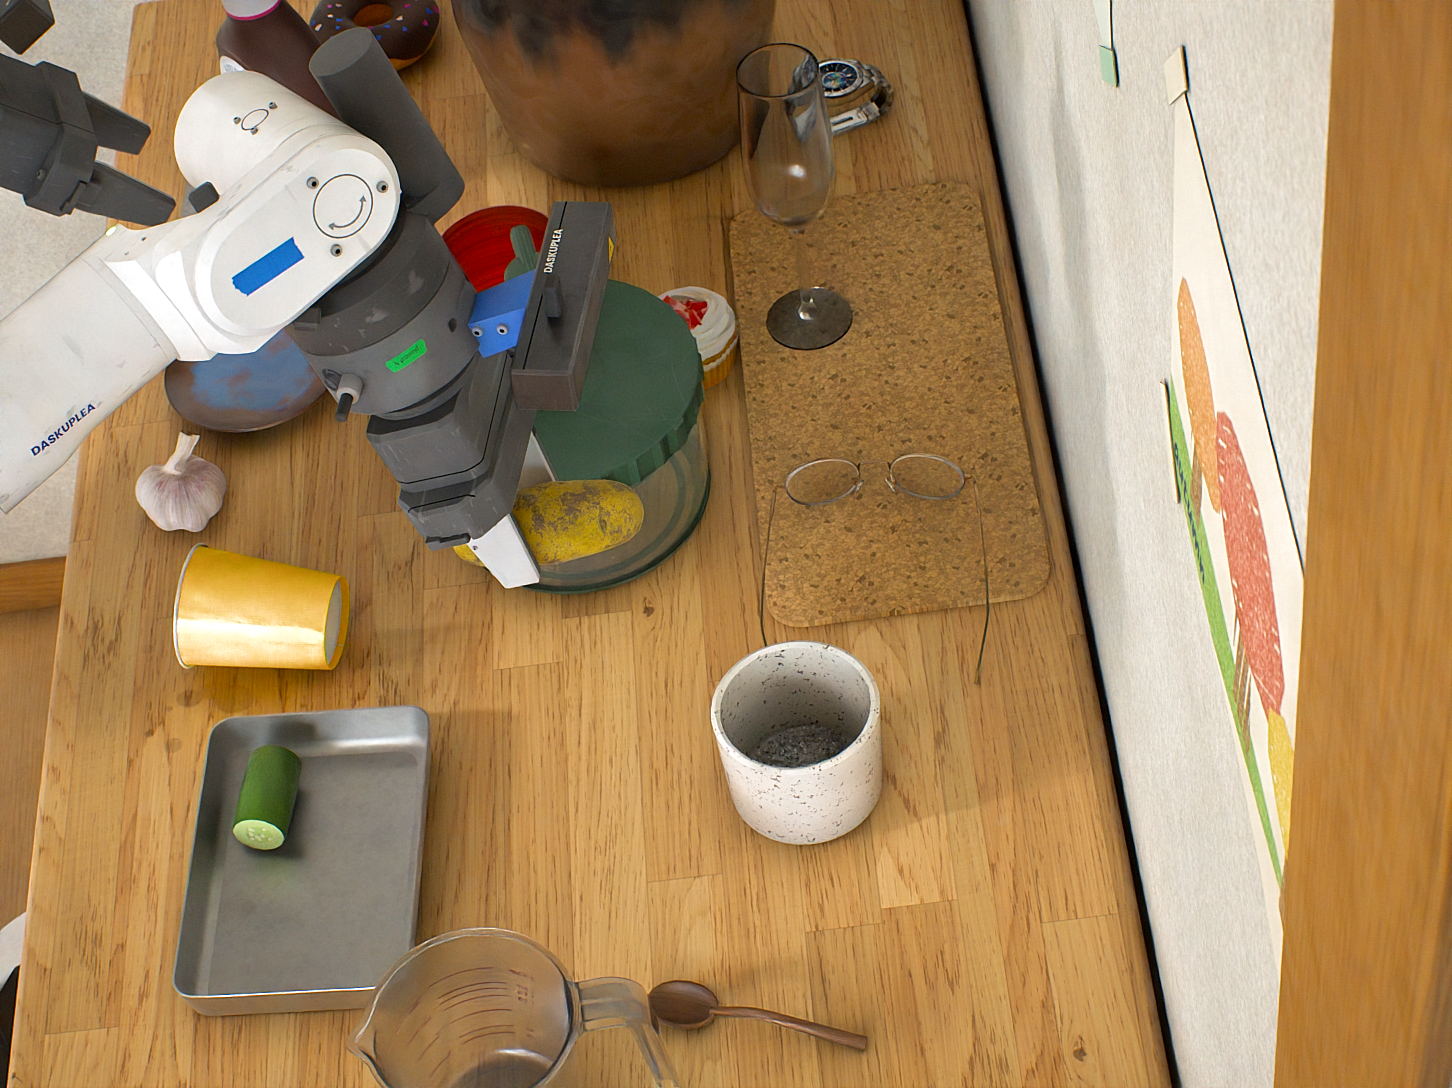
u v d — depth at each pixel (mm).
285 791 1680
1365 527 711
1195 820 1294
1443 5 554
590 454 1716
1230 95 922
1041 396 1922
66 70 1774
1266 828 1045
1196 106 1003
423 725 1713
